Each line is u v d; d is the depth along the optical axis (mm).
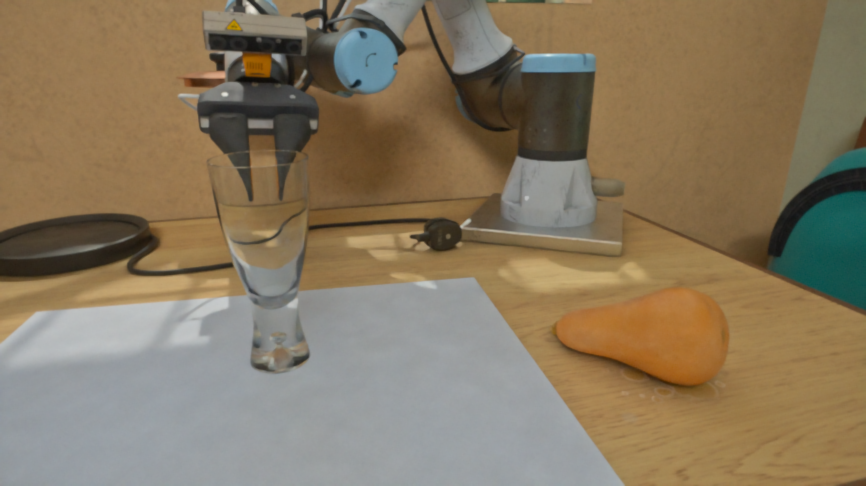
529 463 301
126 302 510
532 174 668
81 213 760
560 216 660
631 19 872
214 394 366
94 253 592
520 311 485
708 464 300
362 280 556
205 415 345
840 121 951
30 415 346
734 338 435
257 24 479
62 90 705
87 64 703
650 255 619
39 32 679
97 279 565
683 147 977
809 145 1011
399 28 548
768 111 998
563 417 339
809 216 741
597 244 617
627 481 289
